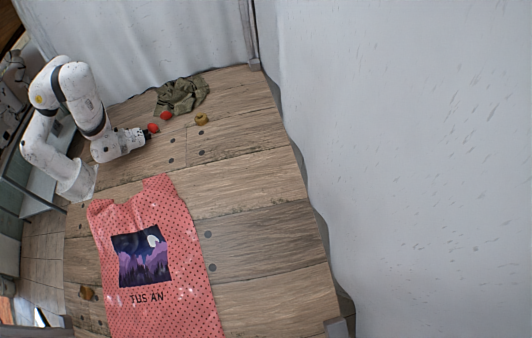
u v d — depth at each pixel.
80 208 0.438
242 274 0.342
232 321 0.298
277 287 0.325
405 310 0.128
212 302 0.314
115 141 0.415
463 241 0.063
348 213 0.256
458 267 0.063
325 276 0.326
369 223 0.189
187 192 0.434
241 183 0.433
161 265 0.341
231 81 0.621
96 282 0.332
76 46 0.377
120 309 0.301
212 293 0.326
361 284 0.208
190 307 0.302
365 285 0.197
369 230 0.188
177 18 0.462
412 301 0.110
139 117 0.591
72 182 0.396
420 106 0.093
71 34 0.327
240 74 0.637
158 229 0.374
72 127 1.620
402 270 0.120
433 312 0.086
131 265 0.341
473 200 0.059
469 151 0.061
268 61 0.554
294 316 0.295
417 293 0.101
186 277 0.333
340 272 0.283
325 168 0.268
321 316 0.289
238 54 0.656
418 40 0.069
